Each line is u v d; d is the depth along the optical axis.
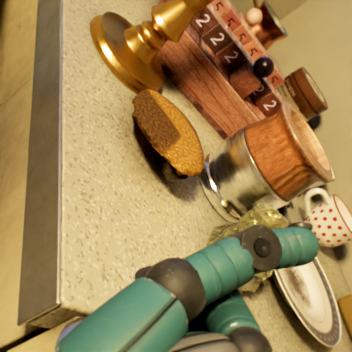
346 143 0.739
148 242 0.306
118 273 0.266
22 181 0.330
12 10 0.562
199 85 0.489
